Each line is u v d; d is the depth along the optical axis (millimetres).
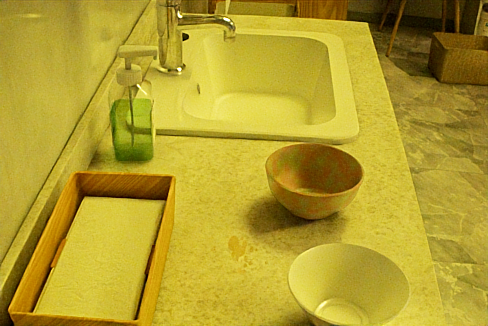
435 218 2236
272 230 777
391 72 3198
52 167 792
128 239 703
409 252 741
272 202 821
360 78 1109
